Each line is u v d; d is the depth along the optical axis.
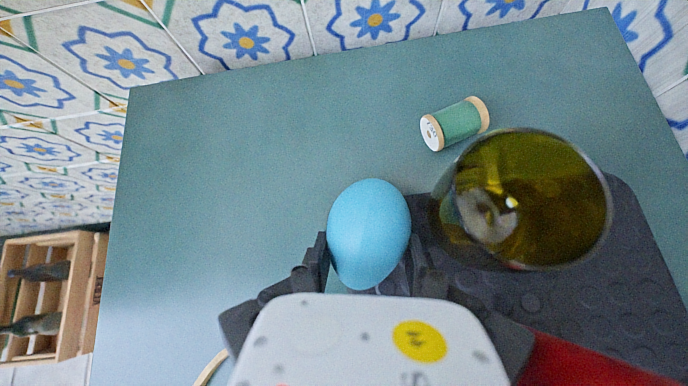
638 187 0.219
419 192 0.237
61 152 0.518
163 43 0.314
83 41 0.300
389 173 0.245
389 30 0.330
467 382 0.091
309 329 0.113
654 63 0.240
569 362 0.116
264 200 0.250
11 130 0.437
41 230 1.051
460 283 0.211
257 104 0.281
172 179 0.267
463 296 0.148
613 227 0.211
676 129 0.230
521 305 0.203
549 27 0.269
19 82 0.346
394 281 0.217
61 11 0.268
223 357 0.206
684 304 0.194
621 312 0.195
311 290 0.148
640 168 0.223
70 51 0.311
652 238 0.206
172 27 0.296
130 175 0.273
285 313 0.123
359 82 0.275
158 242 0.250
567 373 0.111
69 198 0.753
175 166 0.271
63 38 0.294
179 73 0.360
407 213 0.187
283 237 0.239
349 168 0.250
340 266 0.183
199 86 0.295
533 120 0.244
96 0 0.263
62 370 1.039
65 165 0.569
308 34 0.324
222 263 0.238
